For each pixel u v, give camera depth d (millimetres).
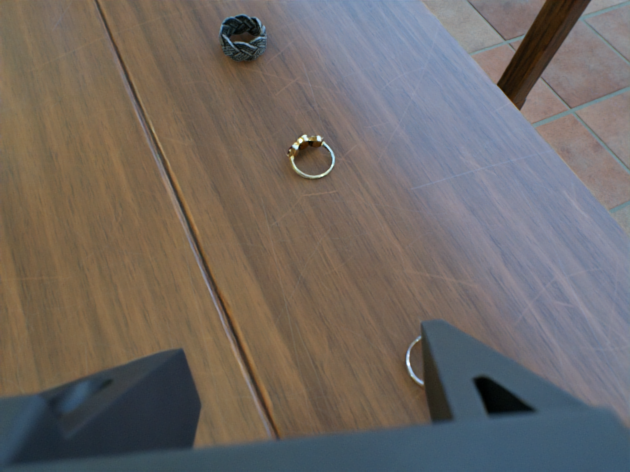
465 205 215
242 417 166
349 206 211
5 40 249
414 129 235
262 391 172
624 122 1279
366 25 270
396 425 168
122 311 182
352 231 205
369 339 182
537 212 215
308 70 250
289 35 263
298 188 214
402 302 190
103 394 72
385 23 272
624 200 1154
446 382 81
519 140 235
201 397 169
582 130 1257
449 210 213
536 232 210
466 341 89
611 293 198
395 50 262
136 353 175
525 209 215
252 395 170
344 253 200
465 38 1408
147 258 193
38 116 226
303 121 233
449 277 197
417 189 217
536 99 1303
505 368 82
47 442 53
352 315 187
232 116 232
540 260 203
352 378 175
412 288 194
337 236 203
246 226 203
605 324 191
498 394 80
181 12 267
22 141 218
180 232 200
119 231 199
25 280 186
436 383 87
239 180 214
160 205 206
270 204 209
